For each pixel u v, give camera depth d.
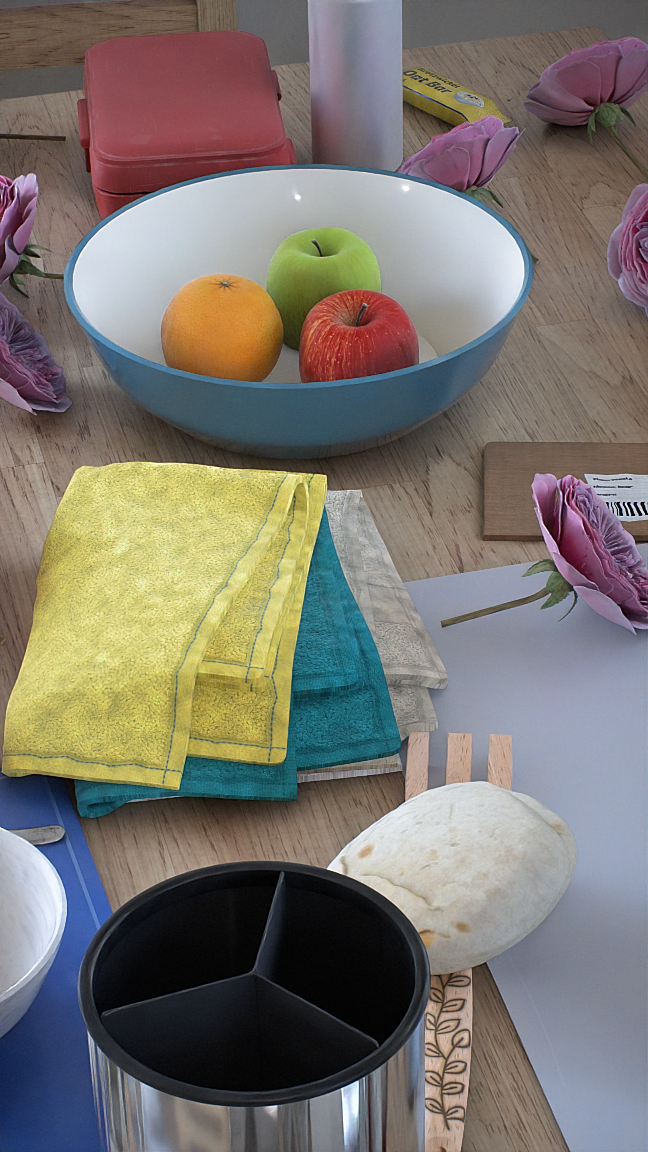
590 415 1.718
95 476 1.548
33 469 1.680
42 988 1.292
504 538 1.603
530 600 1.527
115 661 1.427
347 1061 1.036
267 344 1.693
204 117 1.914
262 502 1.518
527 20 2.646
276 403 1.598
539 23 2.651
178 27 2.413
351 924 1.105
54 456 1.692
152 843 1.386
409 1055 1.037
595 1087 1.238
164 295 1.793
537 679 1.491
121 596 1.463
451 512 1.631
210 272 1.815
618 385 1.747
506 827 1.288
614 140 2.010
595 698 1.476
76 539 1.512
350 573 1.522
